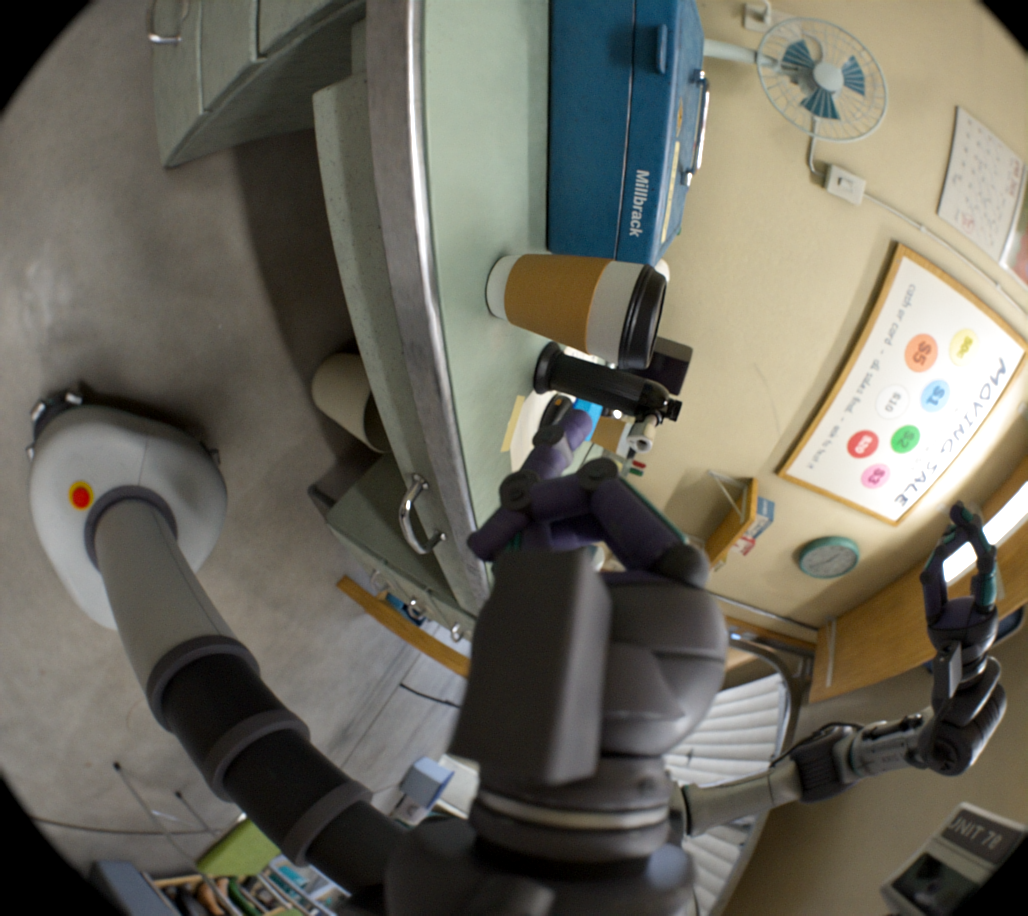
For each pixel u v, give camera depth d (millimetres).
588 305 180
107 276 268
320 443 978
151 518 308
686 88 162
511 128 160
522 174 192
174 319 449
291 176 545
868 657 823
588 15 111
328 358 888
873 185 359
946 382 468
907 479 666
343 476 1117
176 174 303
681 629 53
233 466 703
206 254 458
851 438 720
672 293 768
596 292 178
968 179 184
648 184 190
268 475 821
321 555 1108
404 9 64
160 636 182
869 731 156
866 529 849
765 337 715
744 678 2029
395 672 1935
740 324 730
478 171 157
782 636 1432
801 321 642
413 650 2097
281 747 176
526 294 196
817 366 681
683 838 205
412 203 137
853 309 550
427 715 2859
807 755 210
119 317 326
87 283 231
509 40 113
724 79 379
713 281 699
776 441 868
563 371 338
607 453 1047
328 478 1052
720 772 1456
